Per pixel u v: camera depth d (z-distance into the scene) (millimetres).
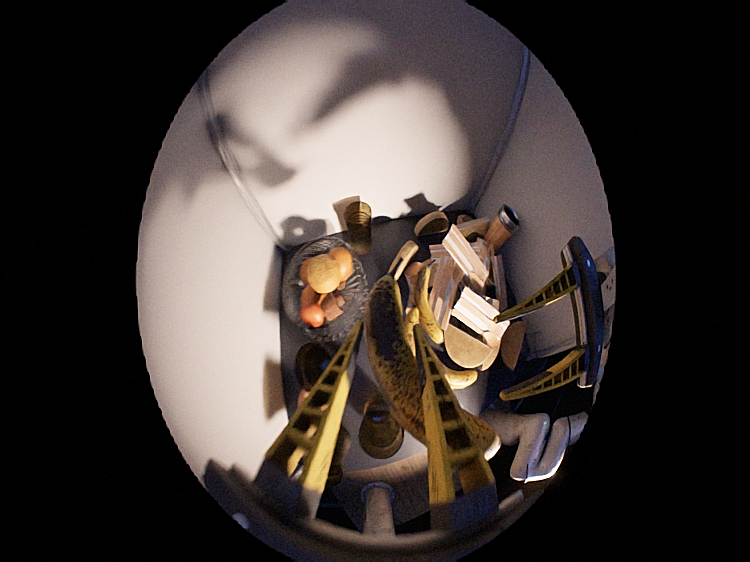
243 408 142
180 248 70
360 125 238
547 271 229
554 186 144
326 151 263
